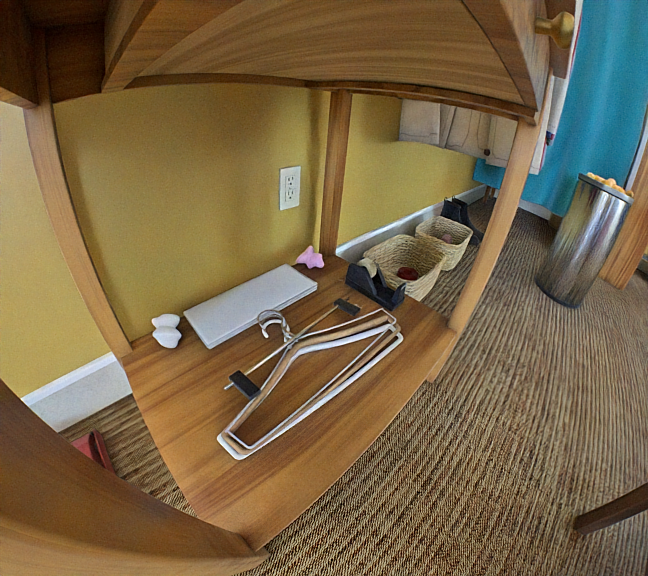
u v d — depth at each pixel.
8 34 0.067
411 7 0.087
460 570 0.300
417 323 0.593
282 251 0.789
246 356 0.487
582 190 0.832
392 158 0.983
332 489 0.456
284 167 0.651
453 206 1.447
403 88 0.357
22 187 0.258
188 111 0.418
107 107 0.310
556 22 0.091
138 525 0.060
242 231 0.651
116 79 0.187
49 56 0.169
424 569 0.313
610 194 0.709
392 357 0.509
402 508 0.421
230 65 0.280
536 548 0.297
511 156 0.364
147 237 0.477
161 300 0.561
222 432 0.339
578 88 1.008
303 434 0.373
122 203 0.409
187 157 0.464
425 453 0.522
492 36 0.094
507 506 0.393
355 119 0.742
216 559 0.104
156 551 0.056
